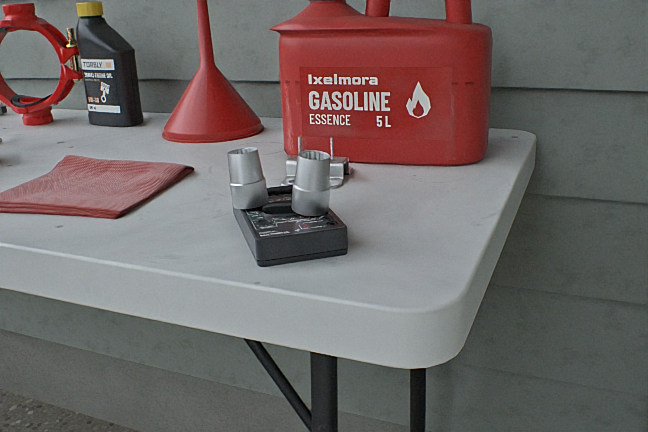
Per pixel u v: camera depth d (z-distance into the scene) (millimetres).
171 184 675
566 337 953
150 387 1371
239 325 453
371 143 718
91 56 973
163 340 1296
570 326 946
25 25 979
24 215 599
